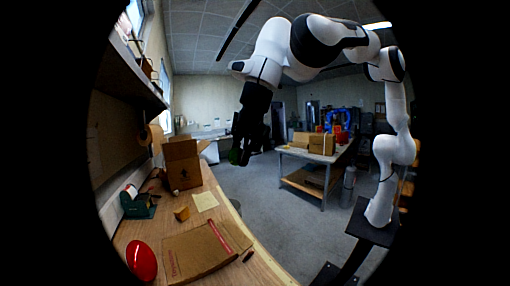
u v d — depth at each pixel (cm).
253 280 20.4
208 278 19.8
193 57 269.3
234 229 40.2
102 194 18.5
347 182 130.4
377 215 26.5
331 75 439.5
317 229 115.7
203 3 112.7
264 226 140.3
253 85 24.0
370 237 22.7
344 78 419.4
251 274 22.4
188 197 61.4
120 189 33.2
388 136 26.8
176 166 65.2
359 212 39.2
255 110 25.5
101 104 23.2
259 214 165.2
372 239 21.2
